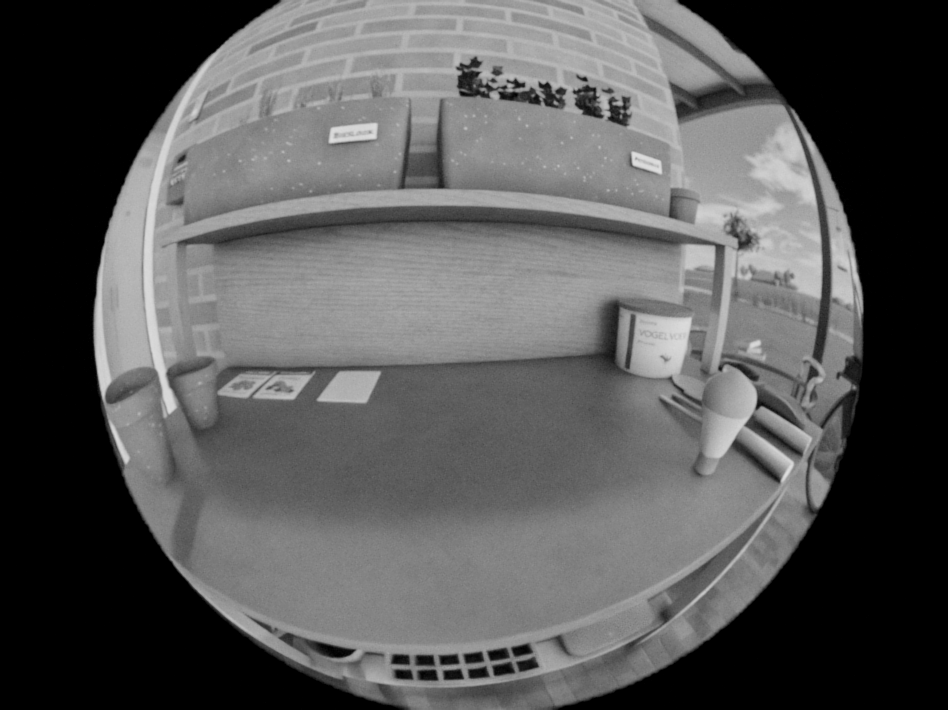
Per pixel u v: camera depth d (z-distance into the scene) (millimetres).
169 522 103
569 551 174
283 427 313
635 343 489
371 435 322
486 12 398
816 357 886
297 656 207
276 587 112
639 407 383
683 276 641
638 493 224
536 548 180
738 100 1016
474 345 555
